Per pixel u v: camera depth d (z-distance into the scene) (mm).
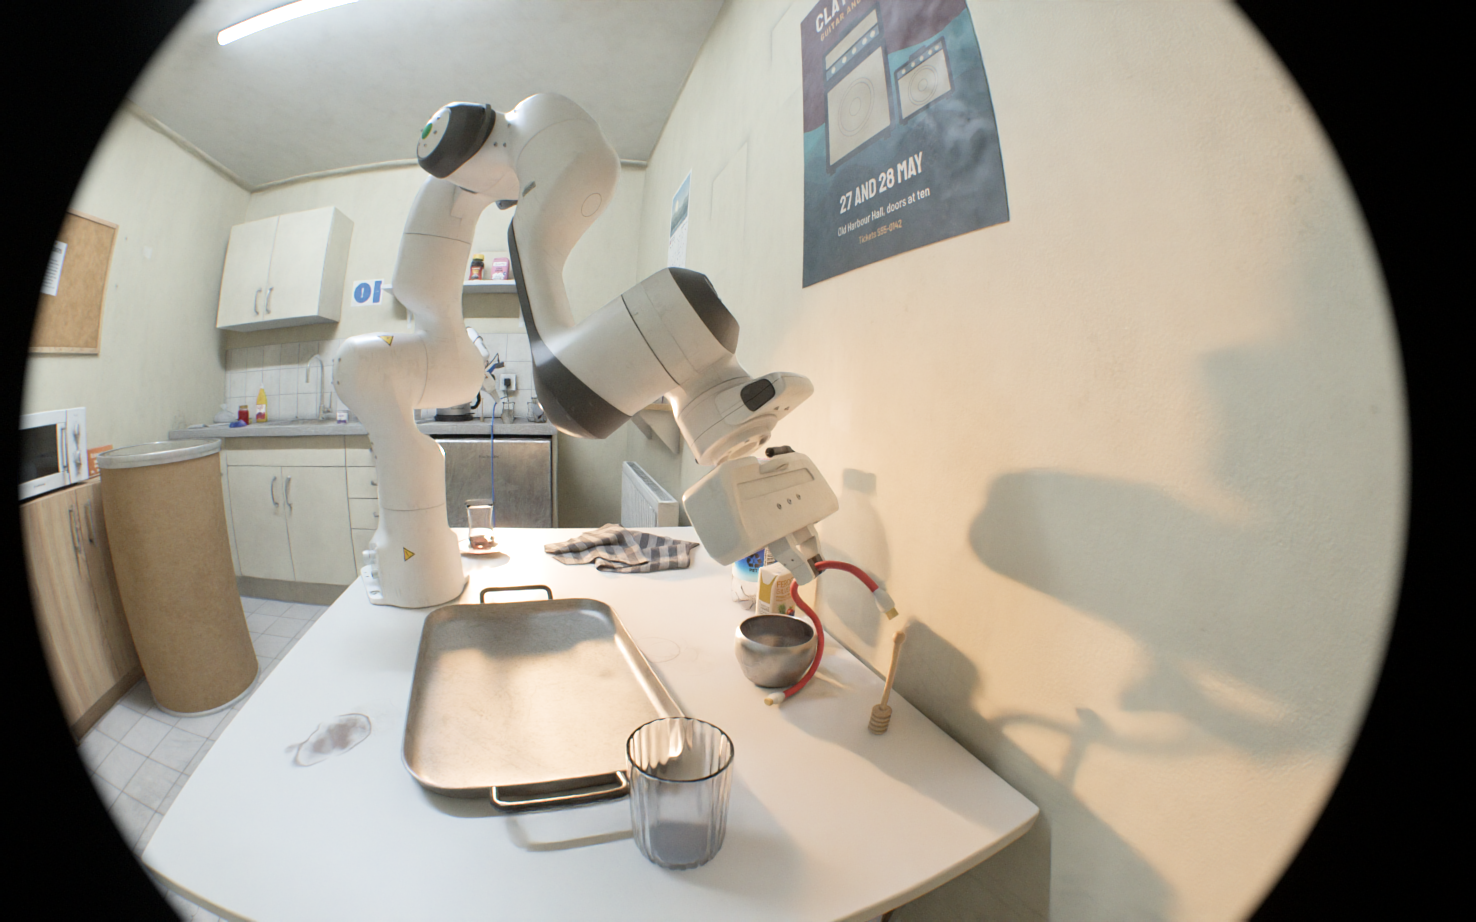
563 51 1356
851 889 227
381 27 911
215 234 1434
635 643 544
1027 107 284
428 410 2331
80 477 535
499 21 1092
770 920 206
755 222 918
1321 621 93
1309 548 110
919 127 430
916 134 437
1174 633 203
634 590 761
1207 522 188
